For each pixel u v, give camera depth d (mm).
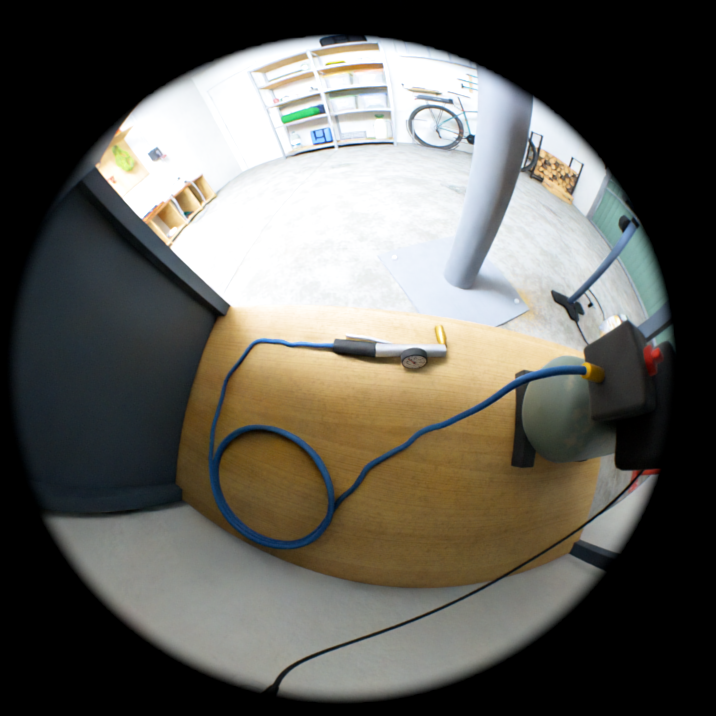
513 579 148
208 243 1052
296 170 1321
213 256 947
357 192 893
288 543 271
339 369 378
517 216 658
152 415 320
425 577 214
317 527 284
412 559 237
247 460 354
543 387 184
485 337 340
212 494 340
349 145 1569
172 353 371
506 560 177
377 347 345
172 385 379
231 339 458
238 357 435
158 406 338
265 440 361
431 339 362
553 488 203
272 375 401
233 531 305
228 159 1668
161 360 341
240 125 1128
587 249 486
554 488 202
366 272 655
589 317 405
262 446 358
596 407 86
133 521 174
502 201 229
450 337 356
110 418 207
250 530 296
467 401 313
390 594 213
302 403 371
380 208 791
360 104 920
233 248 915
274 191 1155
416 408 329
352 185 945
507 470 254
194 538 251
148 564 103
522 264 554
